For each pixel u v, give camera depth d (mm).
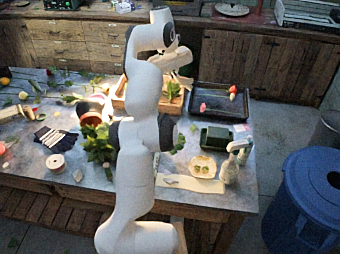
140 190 709
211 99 1626
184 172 1245
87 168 1258
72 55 3012
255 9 2715
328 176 1711
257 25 2445
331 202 1290
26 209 1825
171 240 745
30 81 1711
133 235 743
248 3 2840
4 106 1586
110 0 2913
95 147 1217
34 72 1855
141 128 765
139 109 741
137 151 707
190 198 1147
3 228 1938
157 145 766
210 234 1714
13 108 1510
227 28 2504
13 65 3262
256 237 1913
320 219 1262
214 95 1631
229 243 1444
